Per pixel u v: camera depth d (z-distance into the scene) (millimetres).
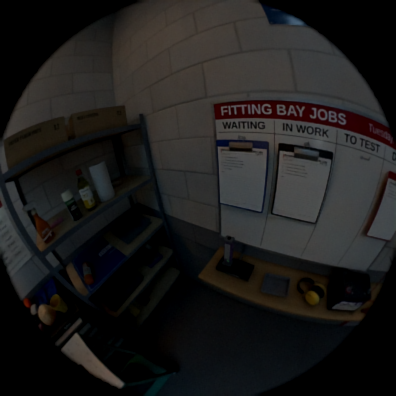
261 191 560
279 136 459
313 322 735
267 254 771
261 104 436
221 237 910
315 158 375
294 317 877
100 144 955
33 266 441
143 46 530
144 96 752
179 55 487
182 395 320
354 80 141
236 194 640
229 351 761
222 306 1244
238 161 566
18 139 208
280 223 621
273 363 517
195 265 1370
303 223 542
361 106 180
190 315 1181
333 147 336
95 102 784
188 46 435
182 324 1085
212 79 494
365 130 207
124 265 1221
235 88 468
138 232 1081
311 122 353
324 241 493
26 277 349
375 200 255
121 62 689
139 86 730
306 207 469
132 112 889
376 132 168
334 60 152
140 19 377
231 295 1289
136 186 900
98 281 649
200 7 240
